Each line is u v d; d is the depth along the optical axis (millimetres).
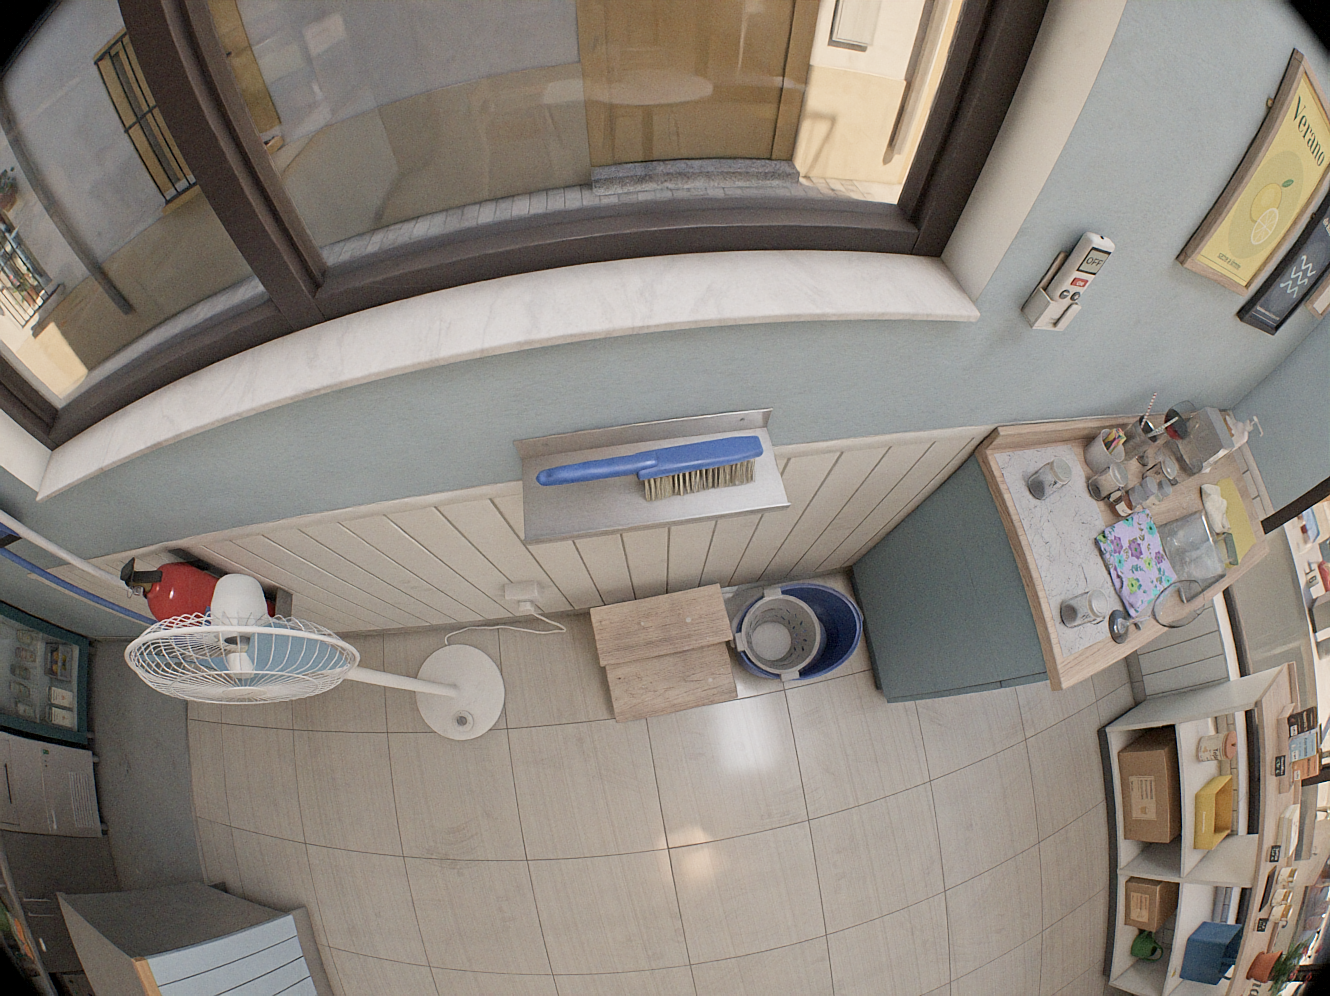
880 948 1098
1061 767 1327
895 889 1195
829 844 1281
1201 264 352
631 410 611
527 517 630
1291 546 746
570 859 1258
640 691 1353
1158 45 123
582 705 1469
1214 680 972
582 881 1228
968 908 1131
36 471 359
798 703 1479
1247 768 726
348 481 632
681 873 1248
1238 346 561
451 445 607
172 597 619
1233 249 313
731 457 603
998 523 830
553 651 1538
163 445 408
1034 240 389
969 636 951
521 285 475
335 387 431
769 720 1458
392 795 1302
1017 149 330
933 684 1109
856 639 1316
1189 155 221
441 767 1359
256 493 599
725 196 495
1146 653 1363
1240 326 494
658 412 624
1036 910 1080
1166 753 991
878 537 1333
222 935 620
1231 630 965
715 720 1458
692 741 1430
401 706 1435
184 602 643
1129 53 150
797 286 480
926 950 1074
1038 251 404
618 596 1446
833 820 1315
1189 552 742
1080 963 903
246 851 1110
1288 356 583
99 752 1103
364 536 798
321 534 761
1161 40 115
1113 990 757
